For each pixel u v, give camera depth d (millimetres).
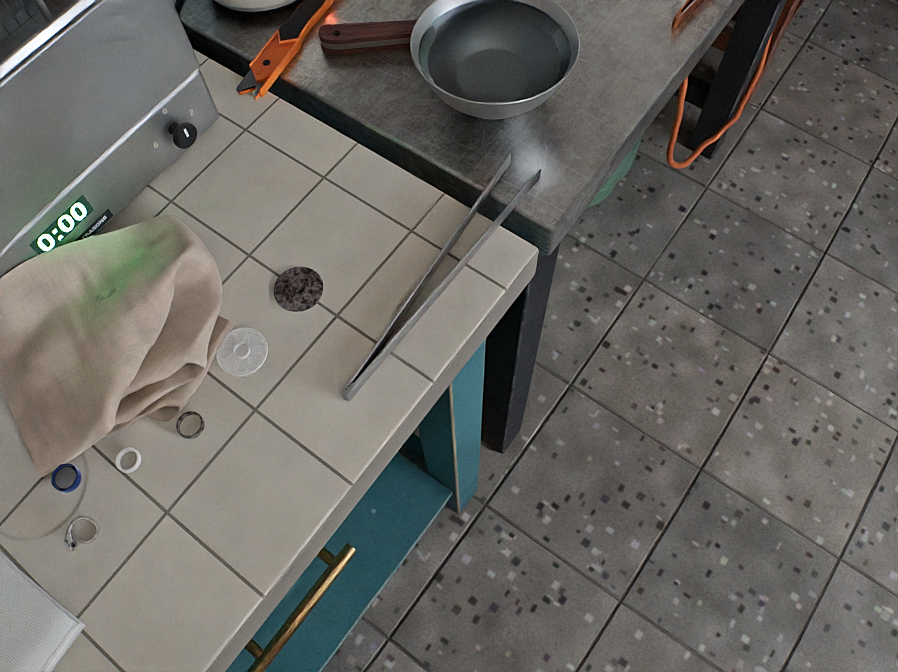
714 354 1485
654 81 689
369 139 699
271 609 530
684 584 1294
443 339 581
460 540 1350
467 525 1359
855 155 1688
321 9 739
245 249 626
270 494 533
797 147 1704
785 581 1286
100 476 544
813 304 1523
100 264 602
